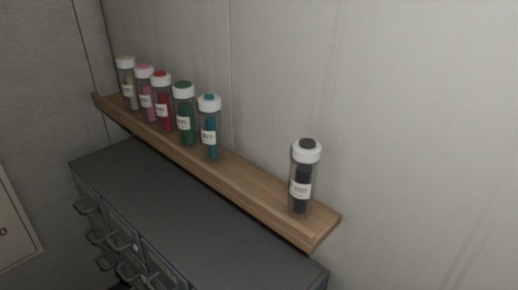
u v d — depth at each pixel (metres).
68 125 0.680
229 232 0.541
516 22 0.235
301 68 0.378
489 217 0.301
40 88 0.616
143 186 0.628
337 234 0.446
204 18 0.455
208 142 0.484
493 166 0.282
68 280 0.825
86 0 0.617
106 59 0.687
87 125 0.710
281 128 0.438
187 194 0.614
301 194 0.390
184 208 0.583
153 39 0.563
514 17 0.235
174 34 0.517
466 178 0.302
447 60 0.274
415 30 0.281
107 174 0.654
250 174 0.486
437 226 0.341
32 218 0.698
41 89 0.618
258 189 0.459
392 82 0.313
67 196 0.738
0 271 0.680
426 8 0.269
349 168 0.388
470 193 0.304
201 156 0.519
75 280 0.841
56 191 0.715
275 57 0.397
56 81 0.632
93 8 0.631
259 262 0.495
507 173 0.277
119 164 0.682
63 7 0.594
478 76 0.264
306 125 0.407
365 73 0.327
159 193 0.613
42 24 0.580
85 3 0.618
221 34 0.445
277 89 0.416
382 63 0.312
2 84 0.570
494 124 0.269
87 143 0.726
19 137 0.621
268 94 0.430
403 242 0.378
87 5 0.622
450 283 0.357
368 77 0.327
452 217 0.326
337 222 0.420
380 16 0.296
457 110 0.284
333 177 0.411
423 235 0.356
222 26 0.437
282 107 0.422
